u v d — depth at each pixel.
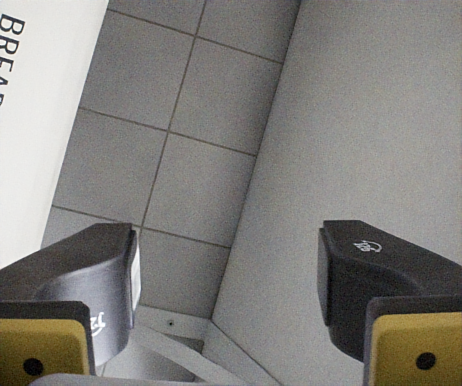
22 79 0.544
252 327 0.800
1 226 0.564
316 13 0.845
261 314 0.789
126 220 0.860
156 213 0.870
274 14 0.886
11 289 0.151
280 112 0.868
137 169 0.858
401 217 0.612
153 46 0.847
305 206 0.761
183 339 0.897
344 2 0.791
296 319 0.722
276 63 0.893
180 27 0.854
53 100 0.583
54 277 0.157
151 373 0.890
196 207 0.884
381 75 0.691
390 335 0.116
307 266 0.729
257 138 0.897
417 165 0.609
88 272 0.163
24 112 0.554
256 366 0.764
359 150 0.695
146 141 0.857
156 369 0.891
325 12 0.826
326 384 0.648
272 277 0.788
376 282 0.164
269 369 0.745
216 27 0.866
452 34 0.607
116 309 0.171
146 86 0.850
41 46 0.551
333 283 0.174
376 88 0.694
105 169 0.846
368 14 0.739
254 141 0.896
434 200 0.579
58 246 0.174
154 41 0.847
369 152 0.679
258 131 0.896
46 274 0.159
